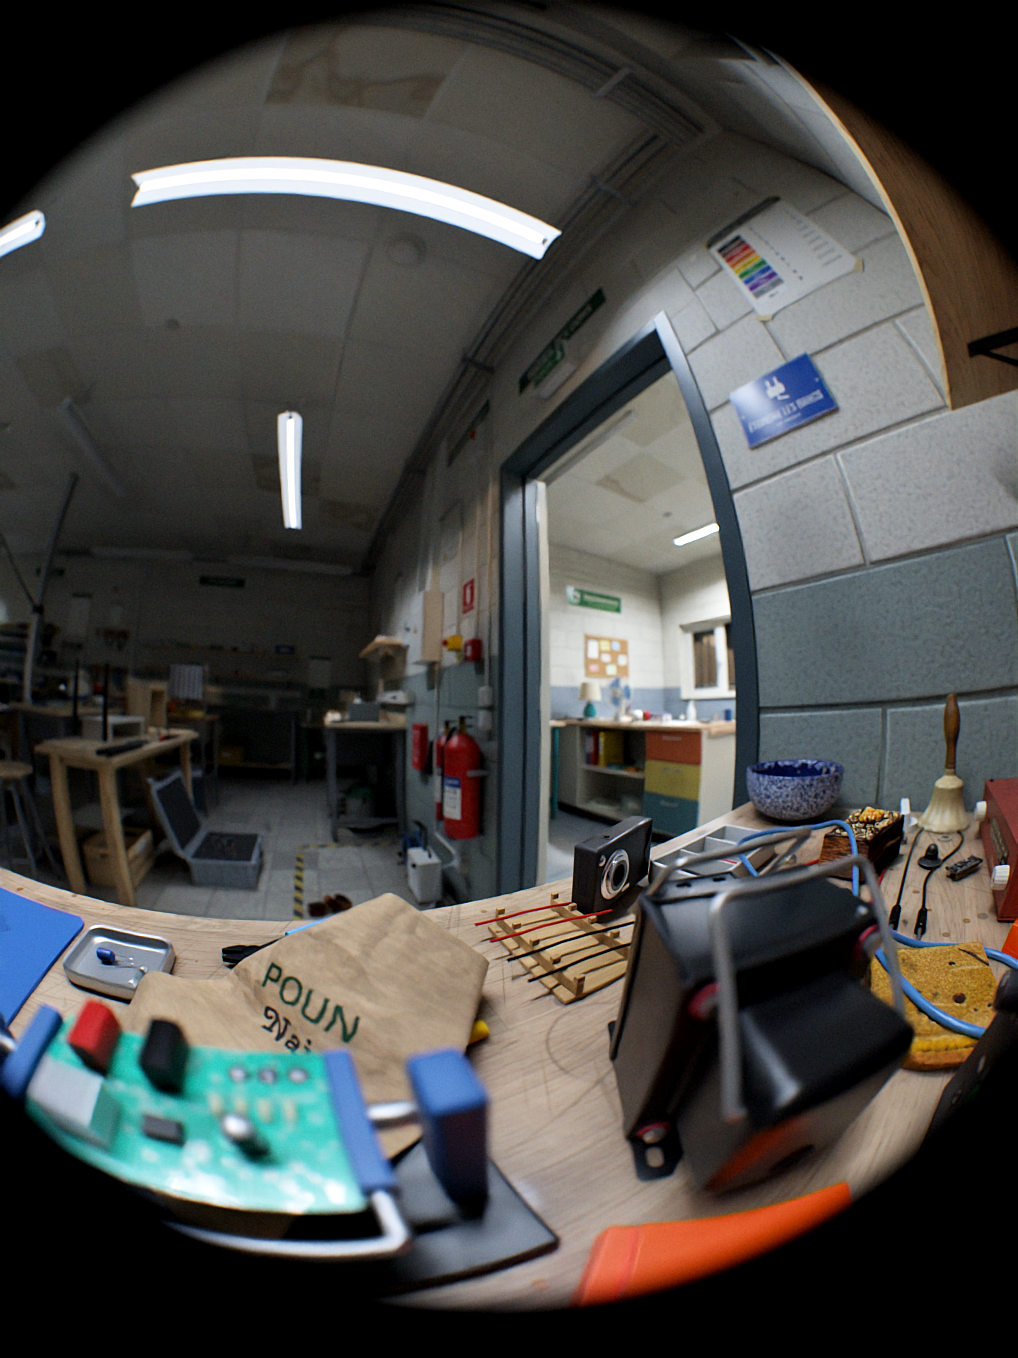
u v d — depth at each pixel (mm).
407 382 1846
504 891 1294
